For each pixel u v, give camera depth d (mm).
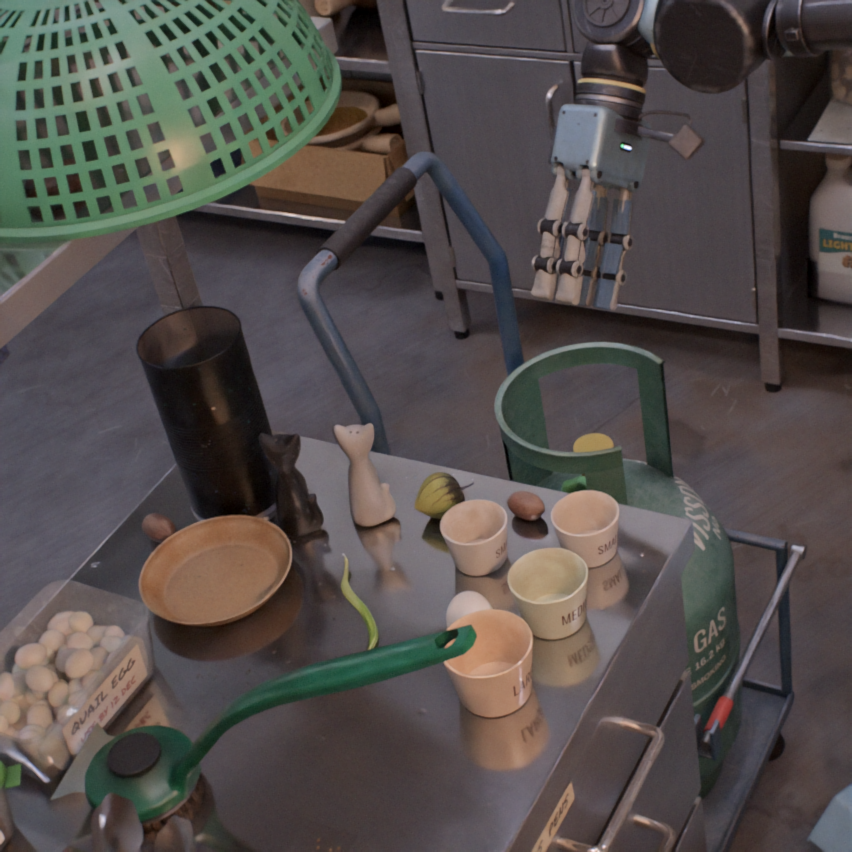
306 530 1524
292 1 1159
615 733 1412
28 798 1324
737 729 2068
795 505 2697
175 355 1538
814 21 1305
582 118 1412
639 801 1511
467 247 3087
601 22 1404
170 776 1267
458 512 1462
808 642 2449
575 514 1455
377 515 1516
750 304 2847
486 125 2878
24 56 1051
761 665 2428
